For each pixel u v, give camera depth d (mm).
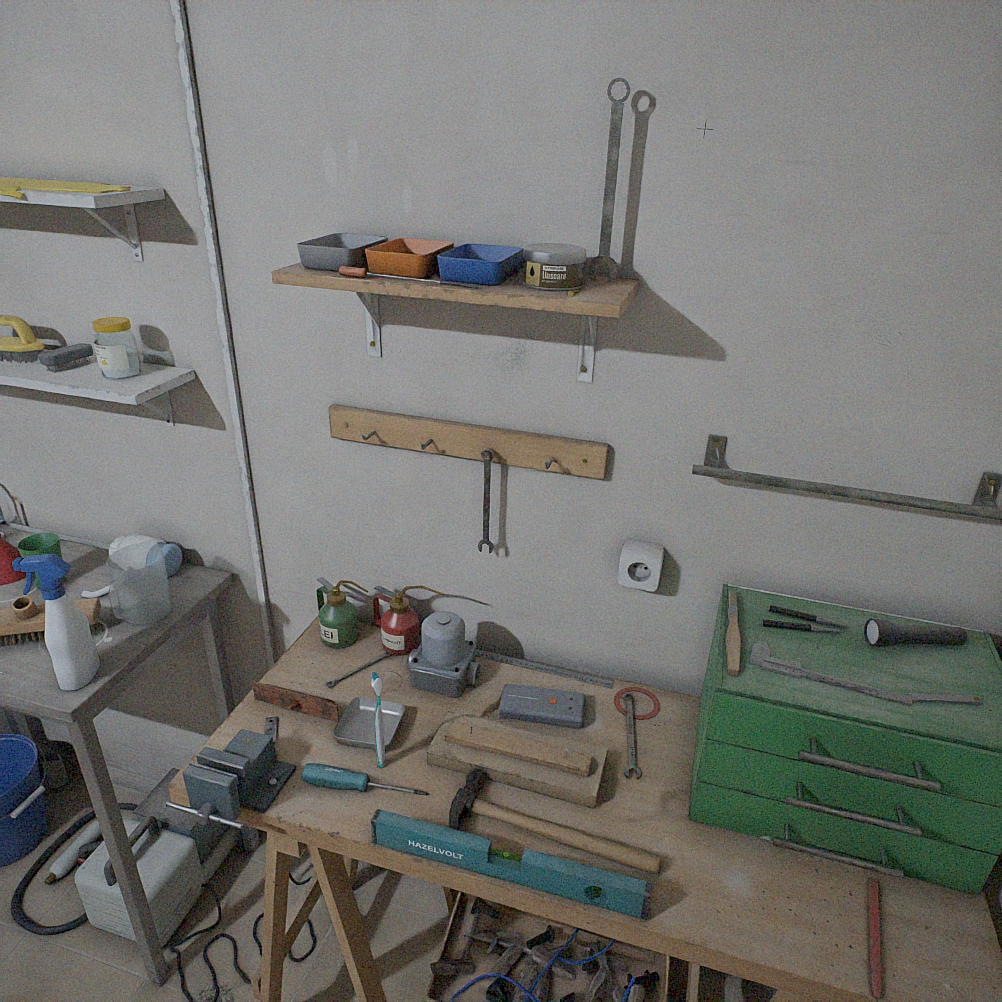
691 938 979
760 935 985
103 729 2048
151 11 1148
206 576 1600
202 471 1529
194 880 1793
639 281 1111
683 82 984
